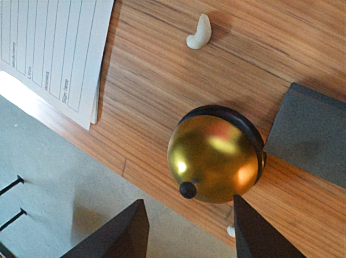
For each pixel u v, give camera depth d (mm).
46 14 316
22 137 2287
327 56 210
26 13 330
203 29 236
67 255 58
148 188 361
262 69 238
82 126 363
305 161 225
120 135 345
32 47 349
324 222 267
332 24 200
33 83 376
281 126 222
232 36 238
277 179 272
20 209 2886
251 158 245
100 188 2062
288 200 276
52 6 307
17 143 2365
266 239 57
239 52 241
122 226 68
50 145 2140
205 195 254
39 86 372
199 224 345
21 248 3370
